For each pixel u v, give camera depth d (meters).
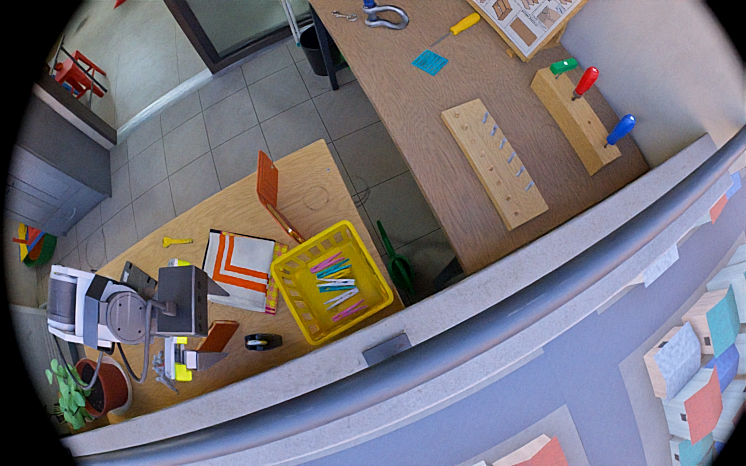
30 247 1.371
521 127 0.774
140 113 1.754
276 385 0.421
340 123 1.674
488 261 0.705
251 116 1.703
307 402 0.301
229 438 0.288
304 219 0.732
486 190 0.736
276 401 0.416
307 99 1.714
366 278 0.698
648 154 0.744
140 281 0.697
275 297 0.688
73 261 1.545
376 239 1.540
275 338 0.630
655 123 0.668
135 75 1.854
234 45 1.669
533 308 0.314
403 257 1.392
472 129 0.748
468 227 0.722
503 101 0.790
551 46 0.829
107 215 1.605
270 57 1.798
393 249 1.457
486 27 0.852
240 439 0.288
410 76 0.810
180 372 0.374
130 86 1.831
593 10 0.652
